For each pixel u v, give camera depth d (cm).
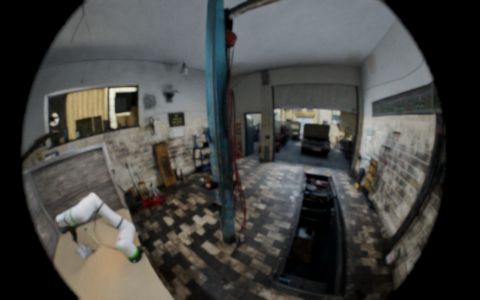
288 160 474.5
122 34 79.6
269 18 117.3
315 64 260.5
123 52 128.7
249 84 431.6
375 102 136.4
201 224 177.2
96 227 57.9
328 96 283.7
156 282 37.0
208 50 78.8
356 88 209.7
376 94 126.2
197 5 82.7
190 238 145.6
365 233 84.9
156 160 285.8
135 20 66.5
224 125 97.2
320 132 500.4
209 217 195.3
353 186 215.9
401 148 64.1
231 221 130.8
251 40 195.9
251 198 249.1
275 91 391.6
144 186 257.3
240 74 422.2
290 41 179.1
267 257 111.8
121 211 98.2
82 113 109.6
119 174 197.9
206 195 266.3
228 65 91.5
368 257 47.3
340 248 89.7
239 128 508.6
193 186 307.3
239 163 474.3
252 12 106.5
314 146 477.8
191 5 80.0
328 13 60.7
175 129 325.4
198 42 190.8
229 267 101.8
